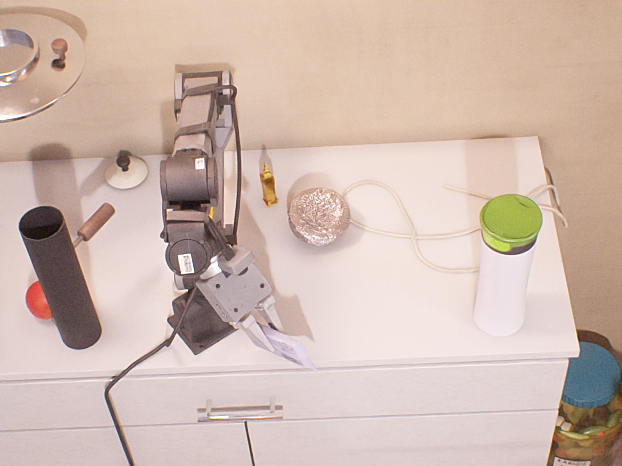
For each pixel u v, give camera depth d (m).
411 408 1.774
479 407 1.774
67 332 1.683
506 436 1.840
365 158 1.928
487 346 1.677
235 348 1.701
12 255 1.840
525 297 1.648
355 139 1.939
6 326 1.752
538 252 1.780
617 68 1.820
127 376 1.706
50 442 1.841
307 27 1.749
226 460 1.893
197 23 1.741
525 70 1.821
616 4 1.720
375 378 1.706
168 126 1.911
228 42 1.771
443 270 1.764
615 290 2.278
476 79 1.835
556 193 1.889
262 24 1.744
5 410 1.767
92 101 1.865
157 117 1.894
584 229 2.129
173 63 1.803
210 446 1.856
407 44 1.777
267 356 1.689
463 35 1.764
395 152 1.933
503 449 1.873
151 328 1.733
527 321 1.700
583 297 2.295
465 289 1.744
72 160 1.966
